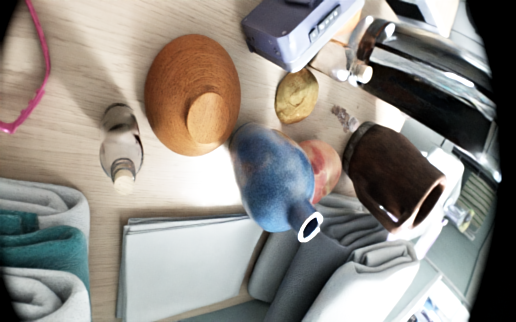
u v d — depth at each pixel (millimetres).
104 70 220
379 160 414
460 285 1171
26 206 203
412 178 373
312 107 347
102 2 195
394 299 454
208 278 420
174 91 224
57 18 182
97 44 208
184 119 232
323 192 380
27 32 172
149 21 222
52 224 212
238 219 392
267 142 266
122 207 294
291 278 409
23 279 148
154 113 237
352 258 380
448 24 464
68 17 186
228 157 344
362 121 478
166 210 330
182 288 397
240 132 312
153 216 323
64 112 216
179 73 223
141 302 362
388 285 400
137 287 343
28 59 181
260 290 495
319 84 371
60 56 195
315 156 351
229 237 399
